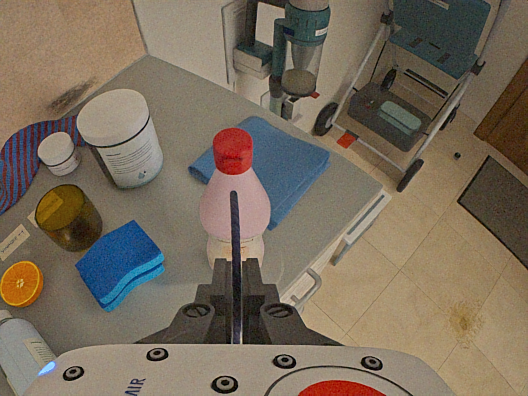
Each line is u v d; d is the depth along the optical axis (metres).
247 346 0.075
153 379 0.066
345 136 1.289
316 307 1.268
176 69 0.538
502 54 0.826
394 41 0.937
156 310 0.440
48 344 0.463
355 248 1.281
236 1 0.568
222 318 0.111
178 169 0.482
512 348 1.040
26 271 0.461
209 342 0.107
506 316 1.071
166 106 0.518
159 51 0.590
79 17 0.421
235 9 0.584
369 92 1.206
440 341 1.128
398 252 1.236
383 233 1.266
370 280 1.241
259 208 0.282
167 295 0.441
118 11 0.450
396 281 1.216
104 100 0.392
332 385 0.057
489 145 1.222
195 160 0.457
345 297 1.251
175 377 0.066
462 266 1.159
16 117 0.502
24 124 0.525
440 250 1.195
